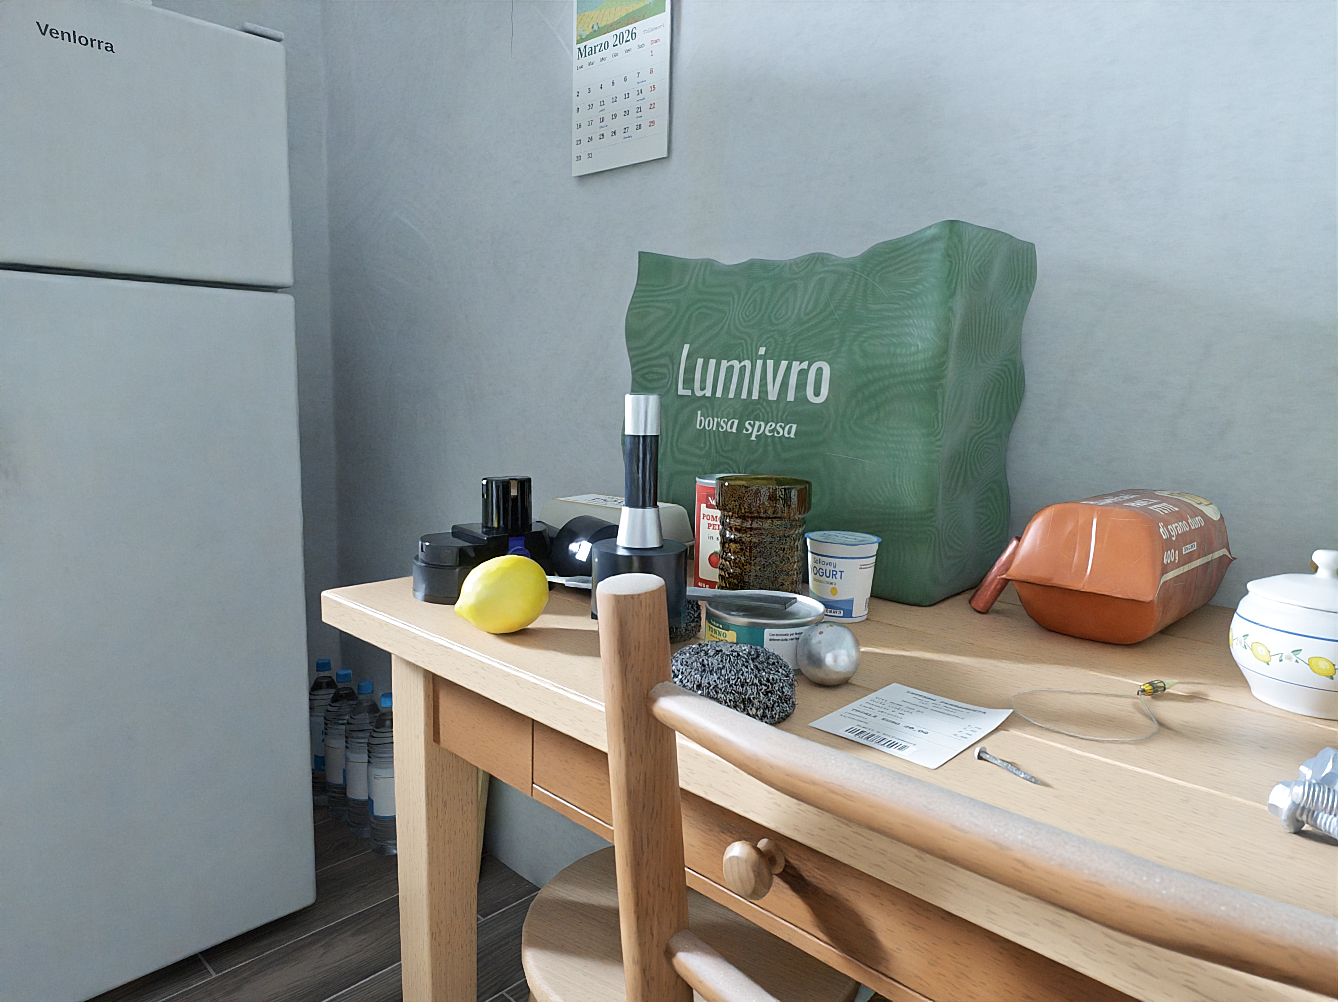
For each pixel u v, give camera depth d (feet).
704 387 2.939
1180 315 2.721
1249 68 2.547
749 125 3.798
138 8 3.827
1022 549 2.343
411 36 5.541
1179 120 2.674
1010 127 3.024
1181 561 2.240
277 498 4.518
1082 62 2.851
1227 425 2.655
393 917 5.061
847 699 1.822
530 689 1.916
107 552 3.986
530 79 4.791
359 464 6.542
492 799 5.699
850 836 1.363
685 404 3.006
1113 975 1.103
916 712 1.755
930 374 2.460
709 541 2.576
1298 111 2.478
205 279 4.167
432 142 5.496
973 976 1.423
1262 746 1.633
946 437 2.549
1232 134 2.584
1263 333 2.571
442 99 5.382
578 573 2.545
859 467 2.585
